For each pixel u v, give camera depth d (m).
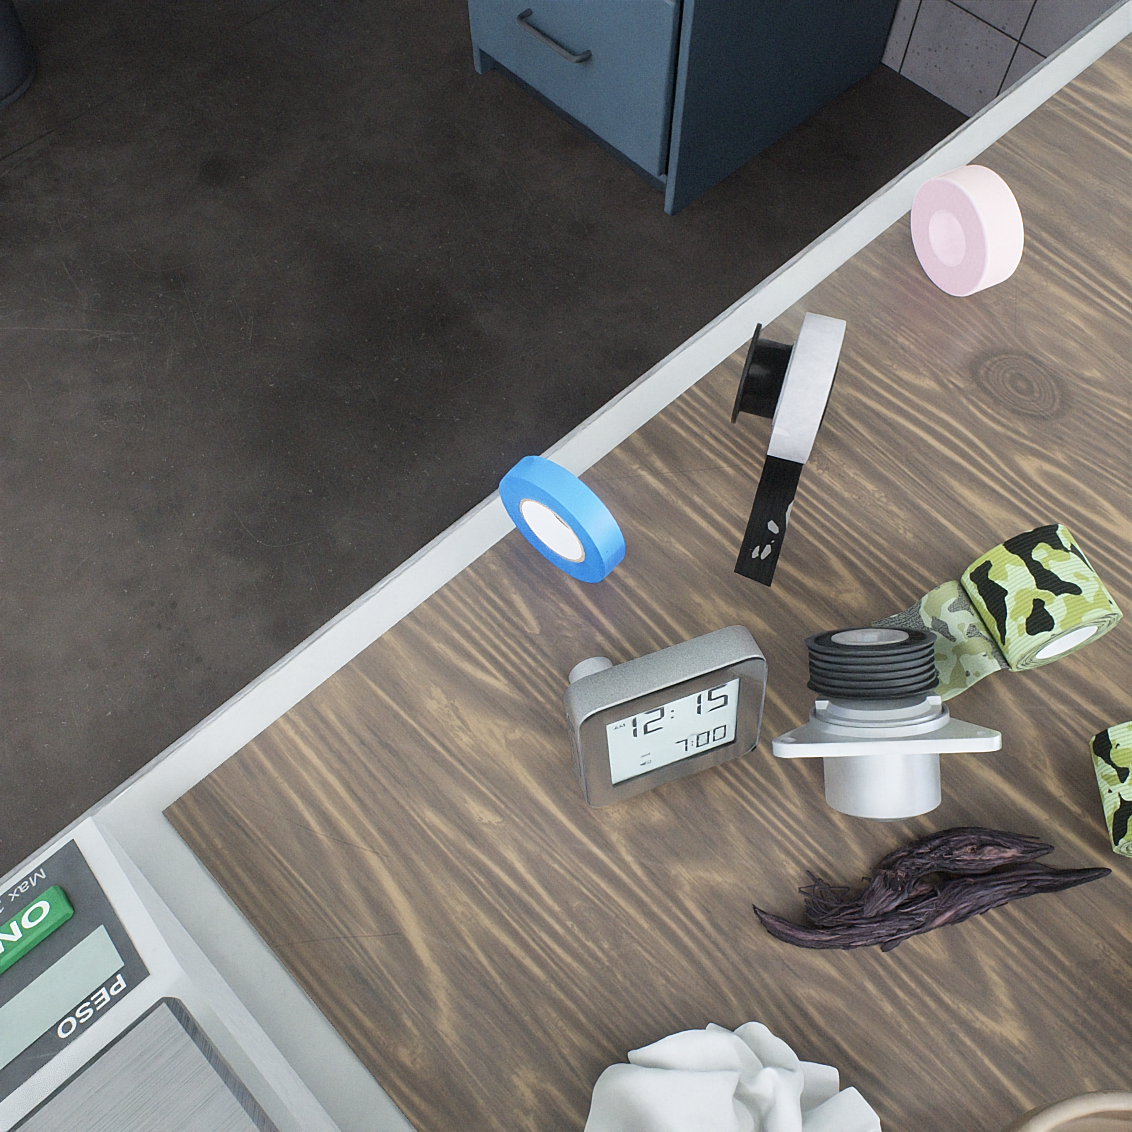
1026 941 0.489
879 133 2.023
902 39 2.044
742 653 0.457
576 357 1.785
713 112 1.792
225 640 1.555
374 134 2.014
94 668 1.535
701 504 0.591
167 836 0.510
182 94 2.059
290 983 0.481
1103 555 0.578
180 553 1.618
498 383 1.761
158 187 1.951
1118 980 0.482
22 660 1.539
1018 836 0.504
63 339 1.796
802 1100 0.458
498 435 1.715
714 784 0.521
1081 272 0.666
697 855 0.506
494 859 0.504
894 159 1.993
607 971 0.482
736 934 0.490
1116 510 0.591
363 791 0.518
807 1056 0.467
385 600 0.565
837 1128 0.437
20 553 1.616
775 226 1.917
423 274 1.863
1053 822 0.514
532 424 1.725
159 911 0.457
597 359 1.784
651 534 0.582
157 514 1.647
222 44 2.123
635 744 0.483
